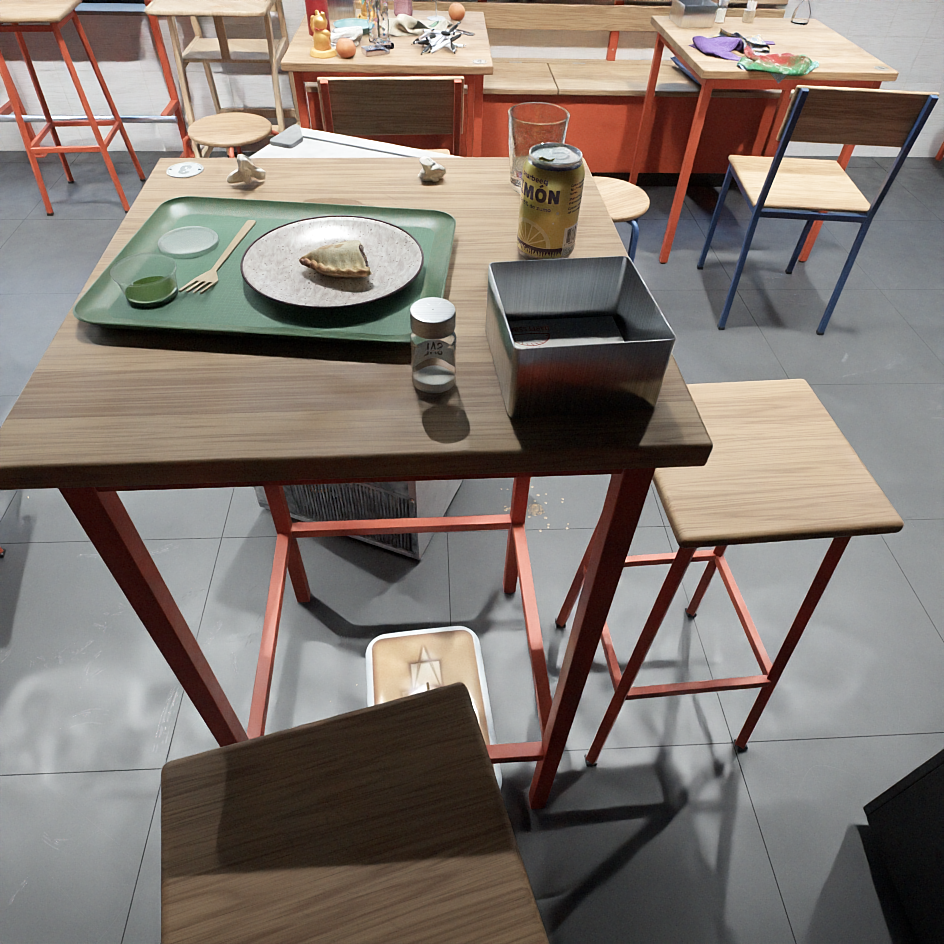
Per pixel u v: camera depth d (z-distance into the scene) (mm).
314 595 1684
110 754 1406
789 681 1562
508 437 571
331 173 916
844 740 1471
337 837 630
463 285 732
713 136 3171
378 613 1655
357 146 1469
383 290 687
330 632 1615
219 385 607
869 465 2056
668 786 1394
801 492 947
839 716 1508
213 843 623
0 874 1250
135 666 1541
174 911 586
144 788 1362
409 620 1644
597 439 573
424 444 563
